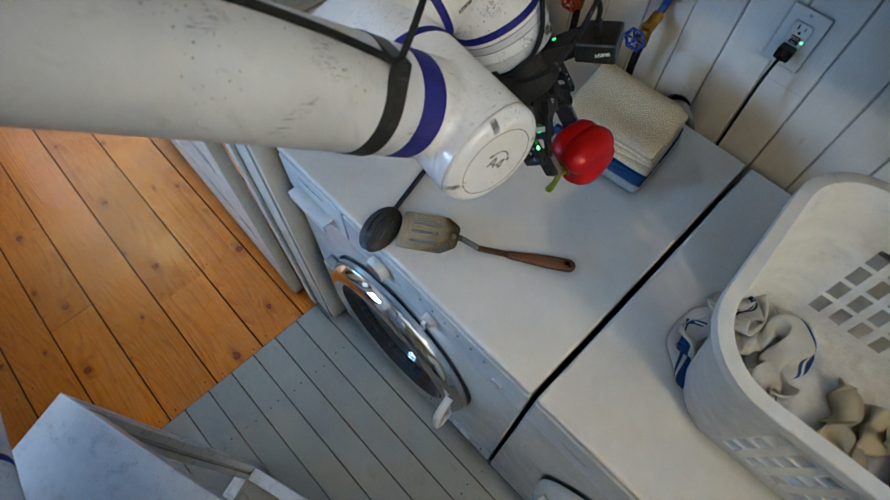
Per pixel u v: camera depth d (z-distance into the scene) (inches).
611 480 30.25
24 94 8.02
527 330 33.43
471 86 16.19
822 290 31.46
